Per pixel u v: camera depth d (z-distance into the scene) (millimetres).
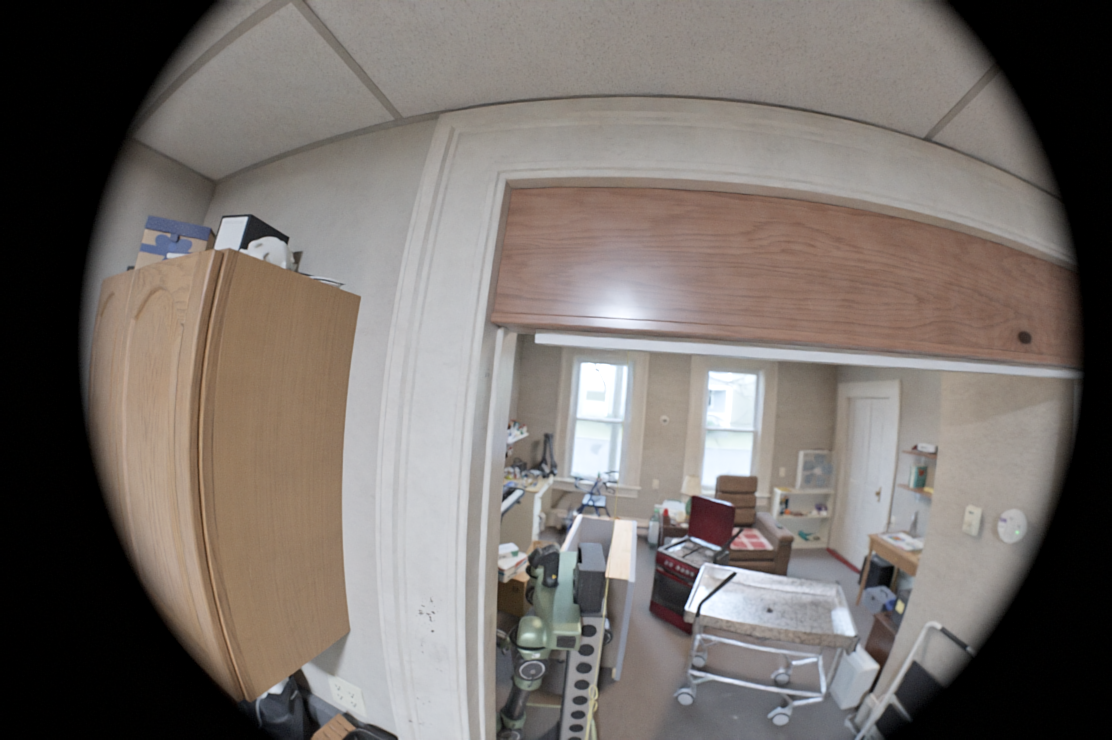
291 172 739
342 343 592
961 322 477
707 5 374
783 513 3819
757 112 539
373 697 514
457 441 546
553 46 488
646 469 4244
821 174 520
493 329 617
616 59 508
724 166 544
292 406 477
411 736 465
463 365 561
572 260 602
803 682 1468
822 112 529
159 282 354
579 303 590
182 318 322
